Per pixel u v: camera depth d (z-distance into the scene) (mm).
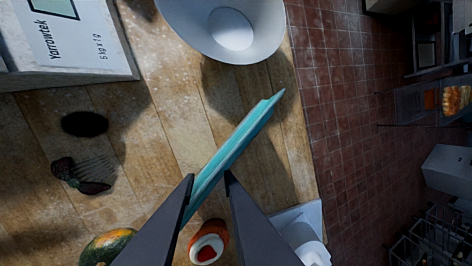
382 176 2052
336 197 1669
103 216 222
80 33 169
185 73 254
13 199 178
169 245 54
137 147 234
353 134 1699
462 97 1325
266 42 274
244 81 301
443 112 1255
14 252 181
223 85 284
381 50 1790
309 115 1396
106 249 194
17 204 180
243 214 77
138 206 241
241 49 291
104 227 223
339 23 1457
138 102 229
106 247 195
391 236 2339
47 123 187
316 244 321
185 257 280
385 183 2104
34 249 189
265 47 270
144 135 237
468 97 1408
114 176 224
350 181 1752
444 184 2415
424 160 2622
